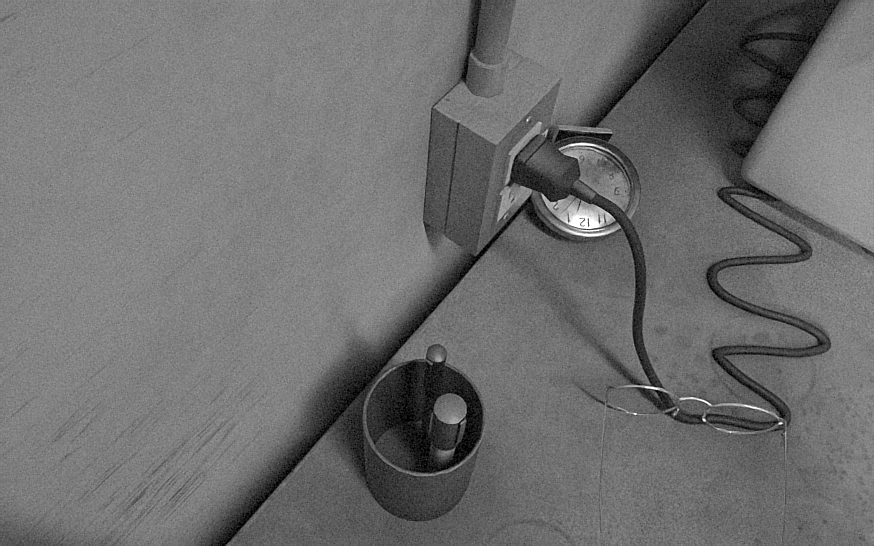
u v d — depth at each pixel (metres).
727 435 0.580
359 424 0.566
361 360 0.611
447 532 0.530
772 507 0.554
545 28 0.538
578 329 0.619
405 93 0.417
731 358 0.614
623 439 0.573
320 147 0.374
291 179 0.368
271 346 0.455
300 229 0.404
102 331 0.312
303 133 0.354
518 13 0.484
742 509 0.551
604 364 0.604
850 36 0.540
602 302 0.633
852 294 0.653
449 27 0.416
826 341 0.620
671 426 0.581
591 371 0.600
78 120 0.242
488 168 0.460
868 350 0.626
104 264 0.290
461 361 0.598
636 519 0.543
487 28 0.421
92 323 0.304
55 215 0.256
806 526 0.548
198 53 0.269
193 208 0.317
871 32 0.530
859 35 0.536
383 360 0.660
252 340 0.430
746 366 0.611
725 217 0.687
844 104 0.577
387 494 0.500
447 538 0.528
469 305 0.624
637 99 0.756
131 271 0.306
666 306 0.635
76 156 0.249
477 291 0.631
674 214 0.685
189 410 0.414
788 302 0.645
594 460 0.563
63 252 0.269
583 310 0.628
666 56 0.791
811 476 0.568
